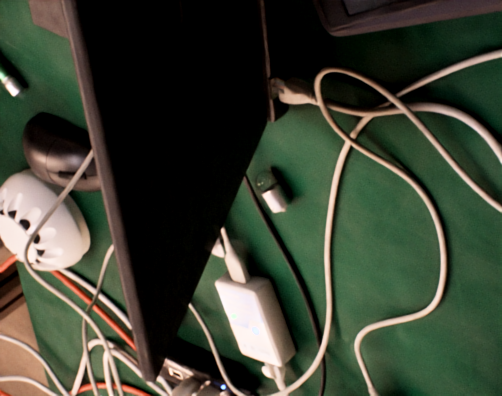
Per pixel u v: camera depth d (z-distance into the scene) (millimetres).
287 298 926
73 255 1084
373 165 768
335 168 796
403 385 885
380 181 772
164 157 592
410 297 820
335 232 836
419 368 859
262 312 921
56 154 988
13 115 1060
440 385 854
